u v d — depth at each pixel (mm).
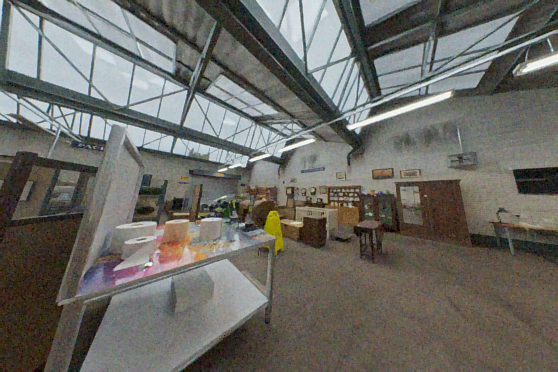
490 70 2708
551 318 1115
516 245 2675
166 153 7306
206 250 840
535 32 1498
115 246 765
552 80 2577
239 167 10497
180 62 3022
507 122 2969
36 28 2457
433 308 1185
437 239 3073
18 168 533
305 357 800
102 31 2690
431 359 807
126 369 602
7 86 2544
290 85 2228
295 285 1439
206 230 1029
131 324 807
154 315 869
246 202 4490
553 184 2482
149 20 2073
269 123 6102
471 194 3156
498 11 1942
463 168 3300
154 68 3508
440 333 965
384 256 2214
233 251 850
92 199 489
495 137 3047
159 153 7120
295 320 1035
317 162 6454
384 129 4656
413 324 1029
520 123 2857
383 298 1287
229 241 1010
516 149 2841
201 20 1797
